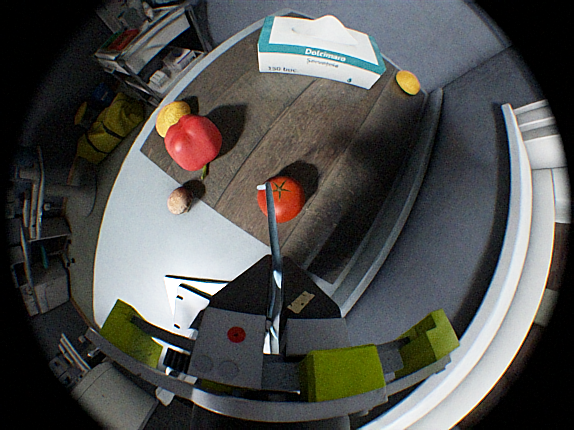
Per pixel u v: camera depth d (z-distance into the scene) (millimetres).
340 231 273
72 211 892
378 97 272
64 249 795
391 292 187
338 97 264
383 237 245
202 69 238
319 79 259
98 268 229
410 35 181
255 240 263
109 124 702
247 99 250
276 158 259
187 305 239
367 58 190
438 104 237
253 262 264
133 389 169
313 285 87
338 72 236
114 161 968
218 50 238
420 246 185
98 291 228
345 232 274
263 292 76
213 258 258
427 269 154
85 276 938
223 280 261
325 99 262
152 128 236
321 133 264
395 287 186
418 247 187
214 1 251
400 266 201
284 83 254
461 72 162
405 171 276
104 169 954
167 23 251
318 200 268
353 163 271
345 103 266
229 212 256
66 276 796
